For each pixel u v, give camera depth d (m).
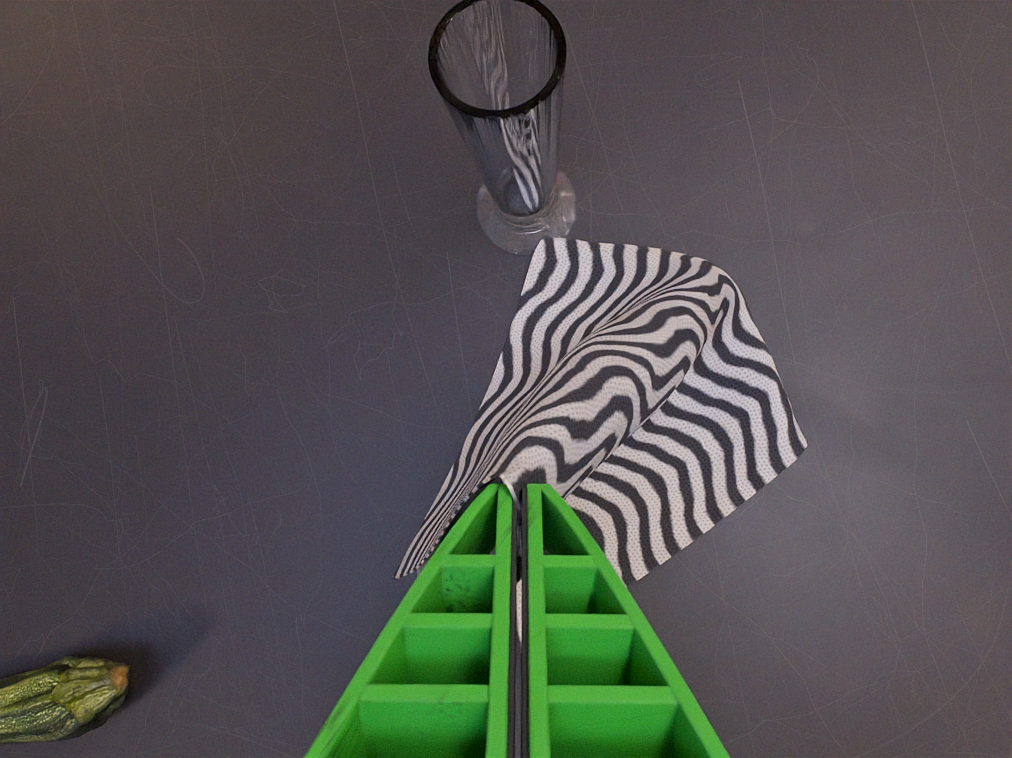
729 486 0.375
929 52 0.405
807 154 0.401
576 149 0.410
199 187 0.422
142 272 0.417
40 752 0.381
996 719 0.353
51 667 0.364
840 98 0.404
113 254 0.419
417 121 0.419
